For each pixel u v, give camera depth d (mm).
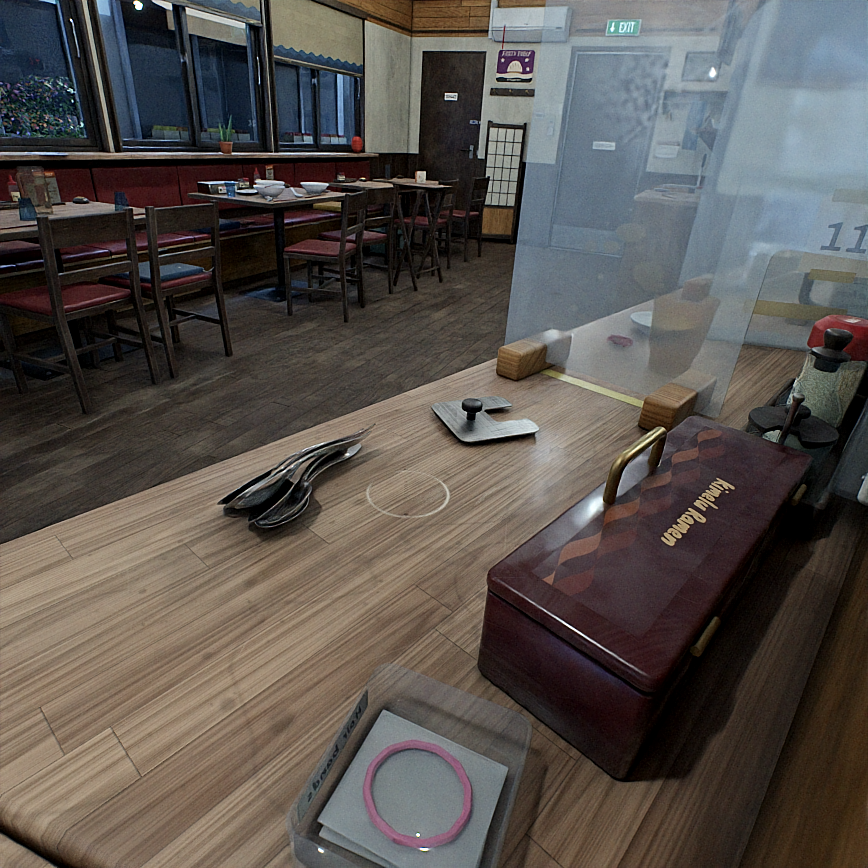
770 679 294
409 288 4660
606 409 583
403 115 6785
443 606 327
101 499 1876
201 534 371
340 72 5488
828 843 104
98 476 1994
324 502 411
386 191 4023
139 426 2332
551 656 245
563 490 443
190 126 4228
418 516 402
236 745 247
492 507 417
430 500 420
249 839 215
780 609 340
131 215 2354
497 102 6416
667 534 291
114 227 2303
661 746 258
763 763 253
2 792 225
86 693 265
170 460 2114
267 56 4653
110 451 2146
